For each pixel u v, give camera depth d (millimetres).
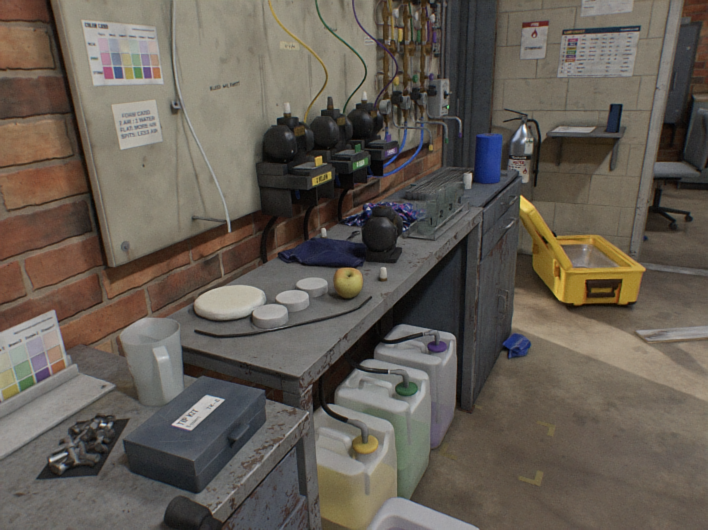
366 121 1775
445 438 2088
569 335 2815
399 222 1501
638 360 2569
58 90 993
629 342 2729
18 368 878
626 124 3412
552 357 2618
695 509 1738
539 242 3270
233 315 1157
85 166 1060
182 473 694
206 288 1412
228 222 1224
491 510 1754
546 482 1860
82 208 1066
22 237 970
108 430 810
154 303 1262
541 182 3762
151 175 1147
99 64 1007
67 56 960
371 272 1404
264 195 1479
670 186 5764
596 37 3333
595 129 3365
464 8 3497
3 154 924
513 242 2582
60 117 1003
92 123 1010
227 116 1329
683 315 2985
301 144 1457
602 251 3391
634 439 2052
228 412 767
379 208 1459
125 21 1044
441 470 1928
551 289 3260
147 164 1134
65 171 1025
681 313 3008
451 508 1766
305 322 1136
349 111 1869
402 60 2202
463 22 3527
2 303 955
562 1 3356
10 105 923
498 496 1808
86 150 1019
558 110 3564
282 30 1477
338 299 1252
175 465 694
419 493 1831
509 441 2061
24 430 825
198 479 691
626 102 3373
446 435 2105
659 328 2855
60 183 1019
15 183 947
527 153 3547
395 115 2215
